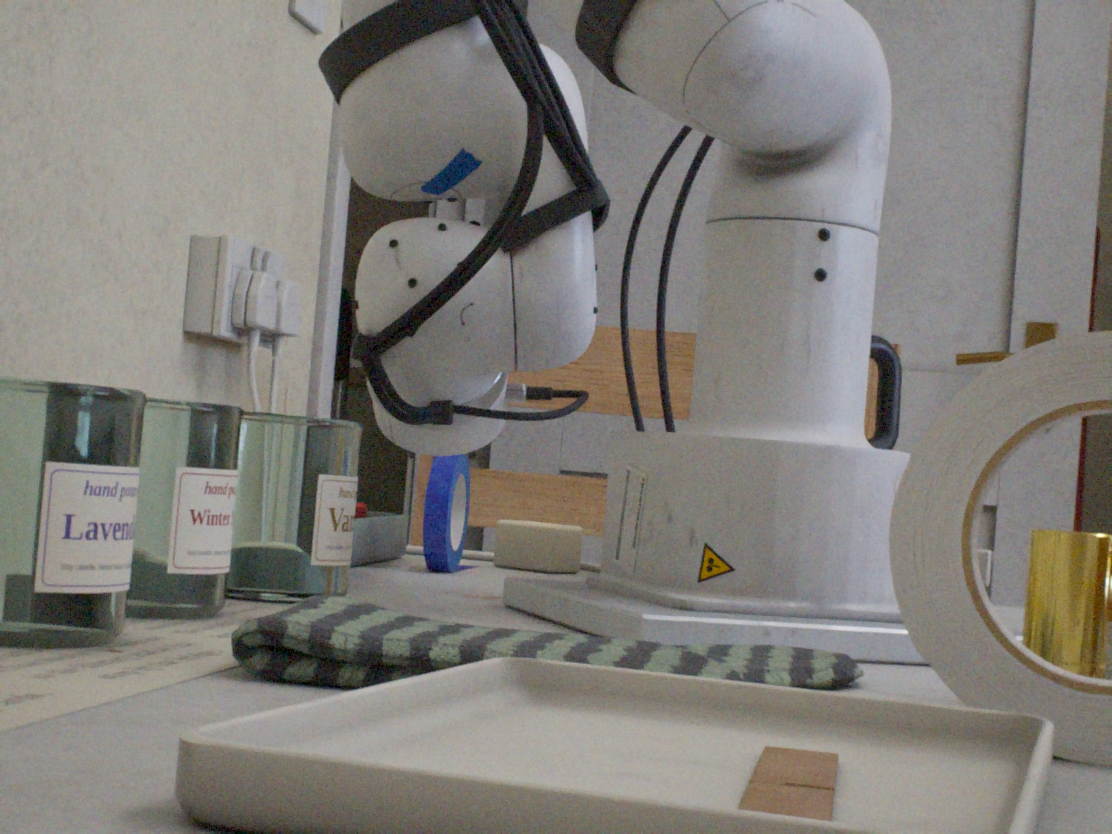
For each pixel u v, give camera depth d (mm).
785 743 478
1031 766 385
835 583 805
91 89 1361
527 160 897
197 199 1575
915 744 487
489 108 941
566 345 950
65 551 580
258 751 327
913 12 2667
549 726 473
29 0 1258
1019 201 2629
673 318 2710
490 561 1336
